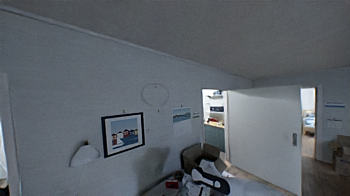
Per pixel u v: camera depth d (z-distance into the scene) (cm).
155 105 97.5
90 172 67.3
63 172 59.6
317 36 80.5
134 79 85.2
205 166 63.5
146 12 53.3
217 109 267.1
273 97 148.0
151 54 94.9
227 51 102.9
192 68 131.0
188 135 126.3
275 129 148.6
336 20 63.3
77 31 63.4
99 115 70.3
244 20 61.0
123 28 64.9
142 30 67.4
